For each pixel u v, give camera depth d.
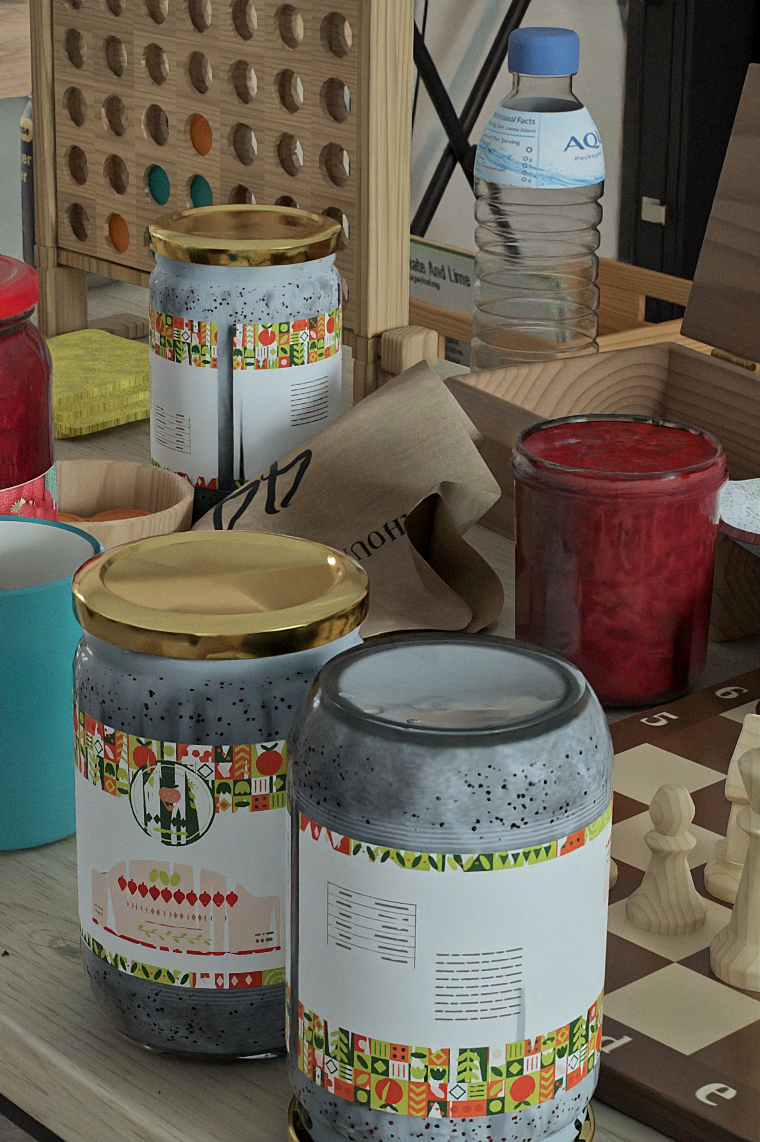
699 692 1.053
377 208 1.327
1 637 0.911
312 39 1.335
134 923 0.791
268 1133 0.775
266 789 0.772
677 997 0.826
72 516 1.223
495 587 1.153
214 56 1.390
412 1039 0.710
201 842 0.775
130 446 1.382
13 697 0.920
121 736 0.773
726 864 0.886
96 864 0.797
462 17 4.079
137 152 1.452
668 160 4.244
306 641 0.764
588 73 4.275
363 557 1.190
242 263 1.187
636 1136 0.776
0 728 0.922
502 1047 0.712
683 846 0.860
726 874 0.886
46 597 0.913
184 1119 0.782
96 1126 0.802
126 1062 0.811
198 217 1.238
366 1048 0.716
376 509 1.190
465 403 1.268
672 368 1.342
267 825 0.776
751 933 0.831
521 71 1.302
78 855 0.812
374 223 1.328
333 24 1.340
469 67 4.115
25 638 0.914
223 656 0.756
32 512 1.014
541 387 1.307
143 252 1.467
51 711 0.928
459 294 3.623
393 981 0.706
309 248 1.196
